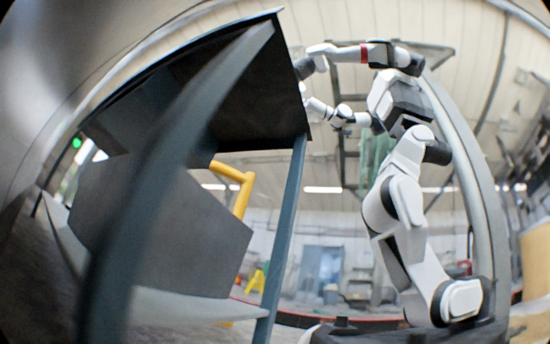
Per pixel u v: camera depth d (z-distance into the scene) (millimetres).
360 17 2054
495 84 1631
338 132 3519
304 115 695
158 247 263
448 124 956
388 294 5173
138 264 129
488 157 3226
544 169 1555
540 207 2575
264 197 7817
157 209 157
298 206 7924
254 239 8036
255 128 802
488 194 619
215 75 232
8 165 100
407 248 373
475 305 248
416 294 346
